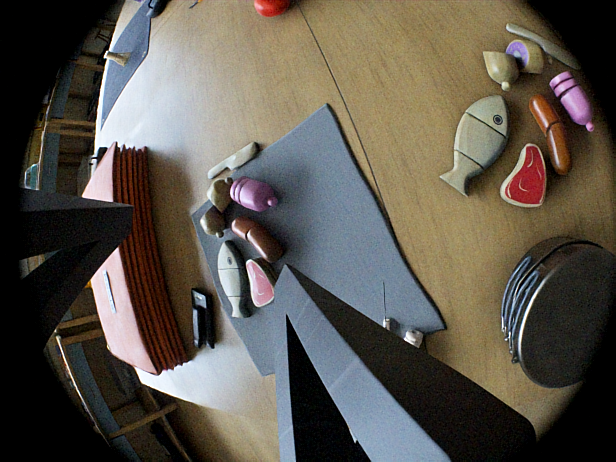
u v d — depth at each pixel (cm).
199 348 51.1
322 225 35.7
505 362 25.2
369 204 32.6
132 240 50.2
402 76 29.5
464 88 26.2
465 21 24.4
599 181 18.6
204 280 47.7
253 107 40.3
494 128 24.0
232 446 152.4
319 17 34.0
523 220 24.4
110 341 59.6
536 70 19.6
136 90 63.2
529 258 20.3
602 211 18.7
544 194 21.3
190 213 48.6
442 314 29.2
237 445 148.8
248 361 44.1
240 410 47.3
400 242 31.3
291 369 5.7
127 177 51.8
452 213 28.3
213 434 162.3
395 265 31.5
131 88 65.7
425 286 30.1
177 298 53.1
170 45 54.3
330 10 33.0
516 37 21.4
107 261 51.2
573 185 20.8
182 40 51.4
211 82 45.2
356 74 32.2
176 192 50.7
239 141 41.8
